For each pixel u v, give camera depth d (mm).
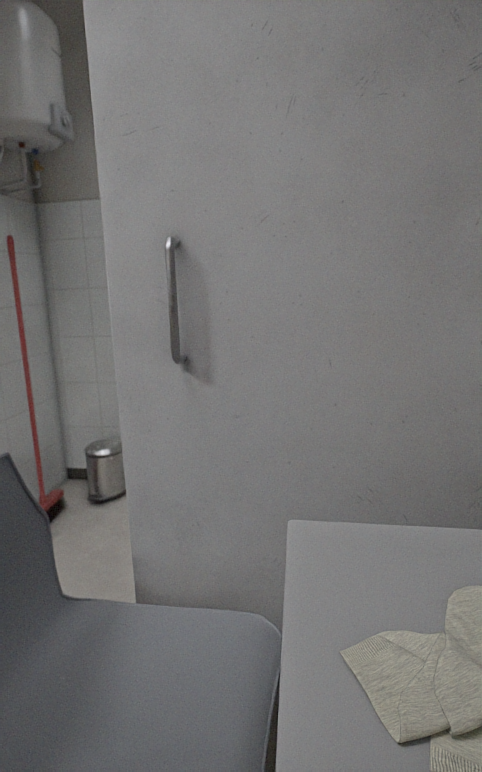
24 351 1908
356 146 680
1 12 1656
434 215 681
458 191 669
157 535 874
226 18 675
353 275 718
